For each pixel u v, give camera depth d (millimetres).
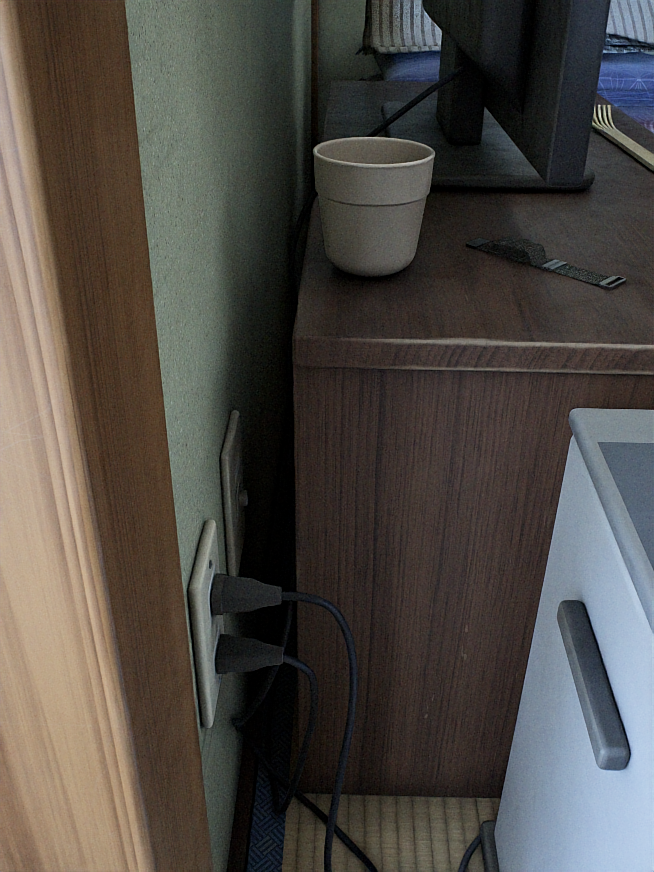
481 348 568
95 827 358
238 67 720
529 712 632
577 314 604
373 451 623
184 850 450
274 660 606
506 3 706
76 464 263
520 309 611
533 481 632
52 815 355
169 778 406
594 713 427
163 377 452
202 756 609
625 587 426
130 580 323
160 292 439
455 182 863
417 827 799
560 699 545
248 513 880
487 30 720
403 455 624
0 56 202
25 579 287
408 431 613
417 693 751
